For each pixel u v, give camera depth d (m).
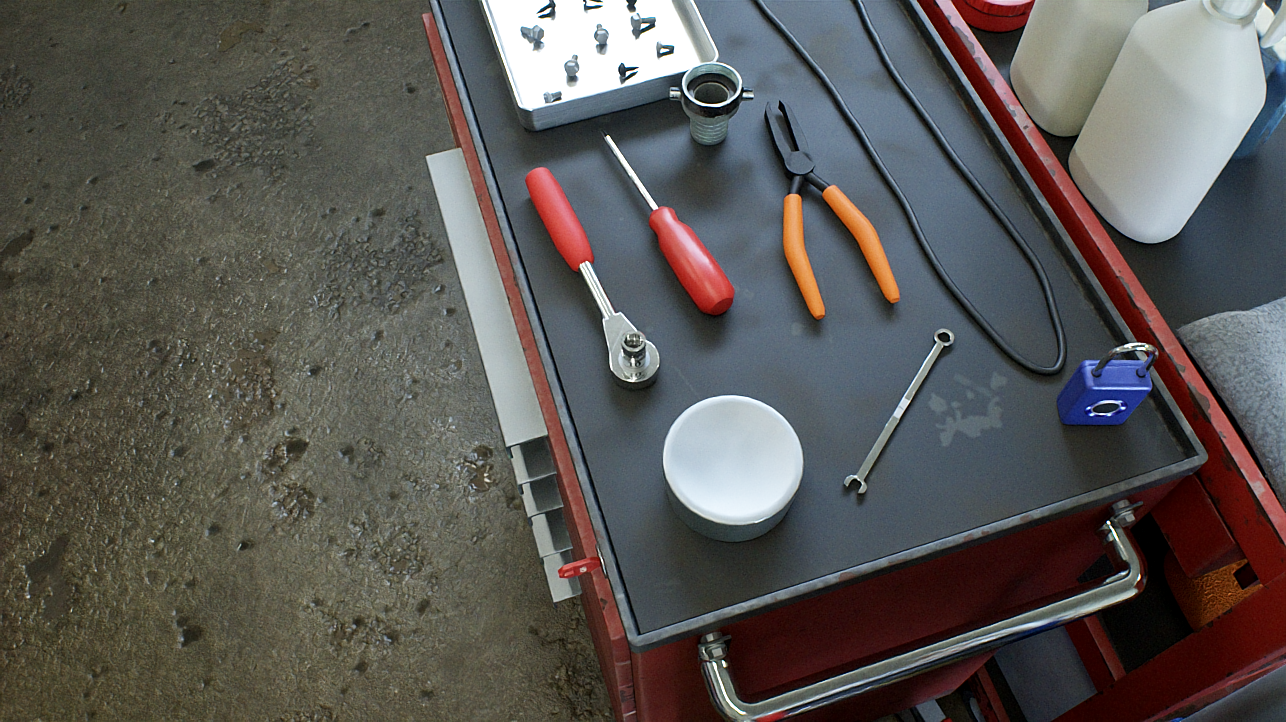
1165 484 0.723
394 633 1.512
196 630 1.521
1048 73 0.845
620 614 0.653
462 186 0.932
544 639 1.501
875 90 0.880
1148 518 1.045
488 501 1.608
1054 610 0.708
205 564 1.571
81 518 1.612
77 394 1.722
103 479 1.644
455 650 1.497
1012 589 0.867
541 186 0.809
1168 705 0.846
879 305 0.775
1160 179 0.765
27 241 1.882
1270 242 0.823
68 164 1.969
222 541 1.589
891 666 0.693
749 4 0.935
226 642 1.511
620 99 0.862
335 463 1.648
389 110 2.014
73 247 1.872
